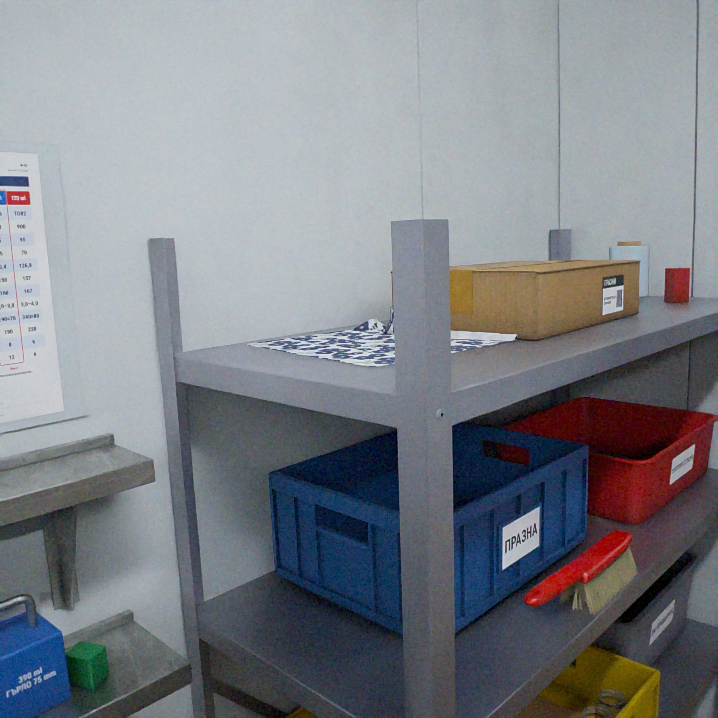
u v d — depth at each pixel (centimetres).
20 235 74.8
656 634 131.4
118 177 82.8
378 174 115.5
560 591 83.4
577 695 124.6
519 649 81.9
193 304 92.0
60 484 69.9
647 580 100.0
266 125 98.0
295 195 103.0
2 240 73.5
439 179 127.4
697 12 133.2
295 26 100.1
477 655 81.1
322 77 104.8
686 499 125.9
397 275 57.9
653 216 145.2
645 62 141.4
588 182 154.3
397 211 119.8
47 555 80.0
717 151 134.3
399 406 59.9
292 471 101.2
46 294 77.5
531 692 76.7
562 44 153.6
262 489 103.3
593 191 153.8
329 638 86.0
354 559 89.3
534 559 98.3
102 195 81.6
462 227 133.7
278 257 101.7
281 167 100.7
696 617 150.4
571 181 157.1
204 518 96.2
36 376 77.4
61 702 71.2
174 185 88.4
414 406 58.7
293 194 102.7
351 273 113.0
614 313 105.9
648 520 117.5
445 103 126.8
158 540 91.1
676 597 137.3
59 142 77.3
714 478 135.9
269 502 104.5
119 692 73.1
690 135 137.4
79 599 83.3
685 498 126.4
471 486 122.7
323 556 93.8
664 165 142.0
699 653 136.7
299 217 104.0
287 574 99.3
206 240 92.6
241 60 94.0
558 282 91.0
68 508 76.4
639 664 115.5
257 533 103.3
